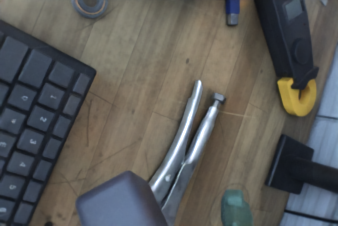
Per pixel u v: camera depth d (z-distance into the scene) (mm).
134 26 267
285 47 347
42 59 207
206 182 343
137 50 272
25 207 215
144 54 276
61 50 235
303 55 355
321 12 429
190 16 299
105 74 258
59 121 221
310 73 375
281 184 412
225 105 343
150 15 274
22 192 217
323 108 485
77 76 229
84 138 255
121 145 276
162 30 284
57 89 216
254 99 370
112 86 263
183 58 301
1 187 203
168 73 294
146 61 279
